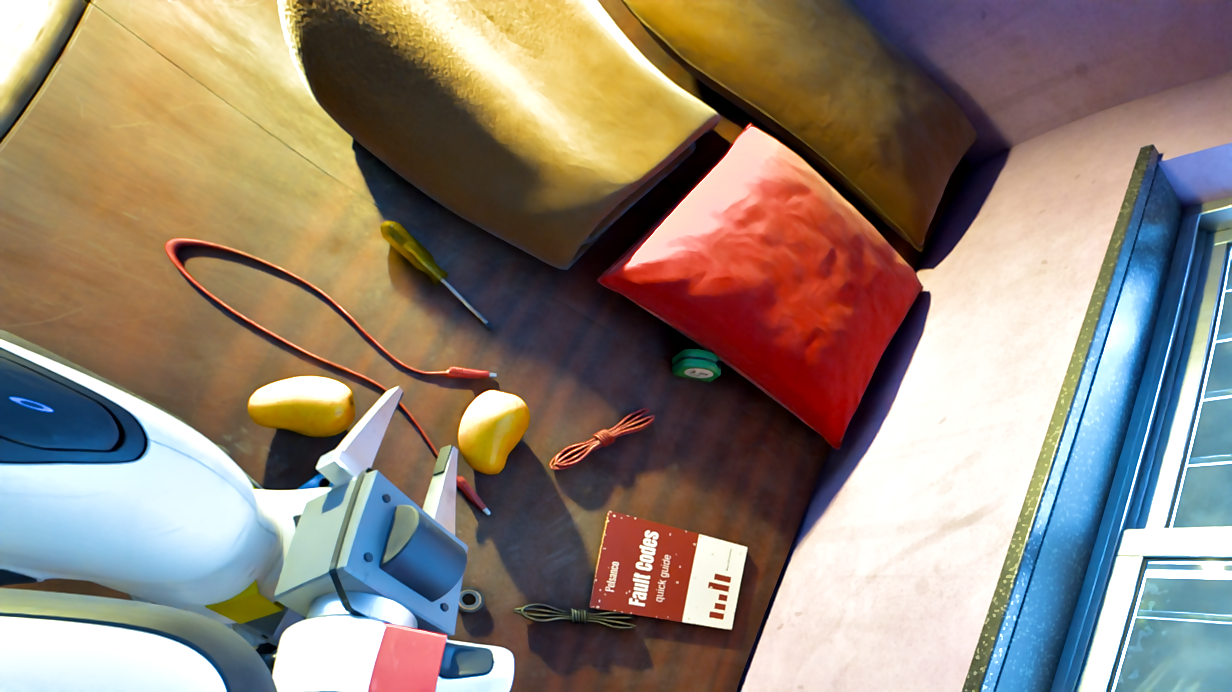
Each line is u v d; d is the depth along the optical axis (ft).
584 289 1.972
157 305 1.063
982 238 2.898
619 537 2.328
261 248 1.144
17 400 0.417
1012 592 1.867
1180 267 2.333
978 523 2.177
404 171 1.248
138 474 0.458
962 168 3.298
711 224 1.963
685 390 2.418
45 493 0.427
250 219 1.127
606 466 2.245
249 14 1.123
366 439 0.836
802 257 2.250
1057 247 2.427
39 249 0.996
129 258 1.042
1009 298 2.526
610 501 2.290
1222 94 2.051
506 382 1.868
